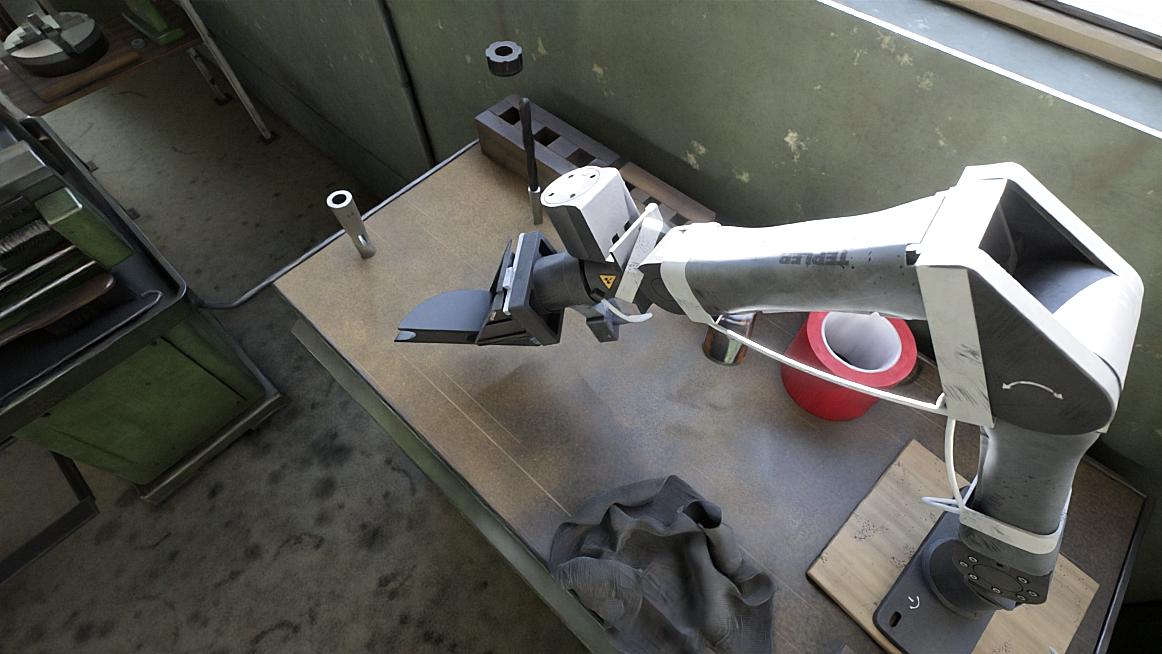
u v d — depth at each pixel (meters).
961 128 0.528
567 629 1.317
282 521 1.451
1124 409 0.597
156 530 1.439
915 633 0.514
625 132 0.869
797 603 0.545
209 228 2.003
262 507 1.470
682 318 0.725
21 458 1.542
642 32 0.717
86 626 1.320
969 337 0.279
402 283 0.756
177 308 1.082
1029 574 0.417
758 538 0.577
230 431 1.522
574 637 1.308
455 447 0.630
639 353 0.697
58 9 2.356
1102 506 0.595
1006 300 0.255
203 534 1.433
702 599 0.528
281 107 2.220
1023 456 0.338
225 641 1.304
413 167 1.624
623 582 0.515
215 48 1.927
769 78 0.634
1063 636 0.521
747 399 0.663
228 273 1.892
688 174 0.831
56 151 1.367
